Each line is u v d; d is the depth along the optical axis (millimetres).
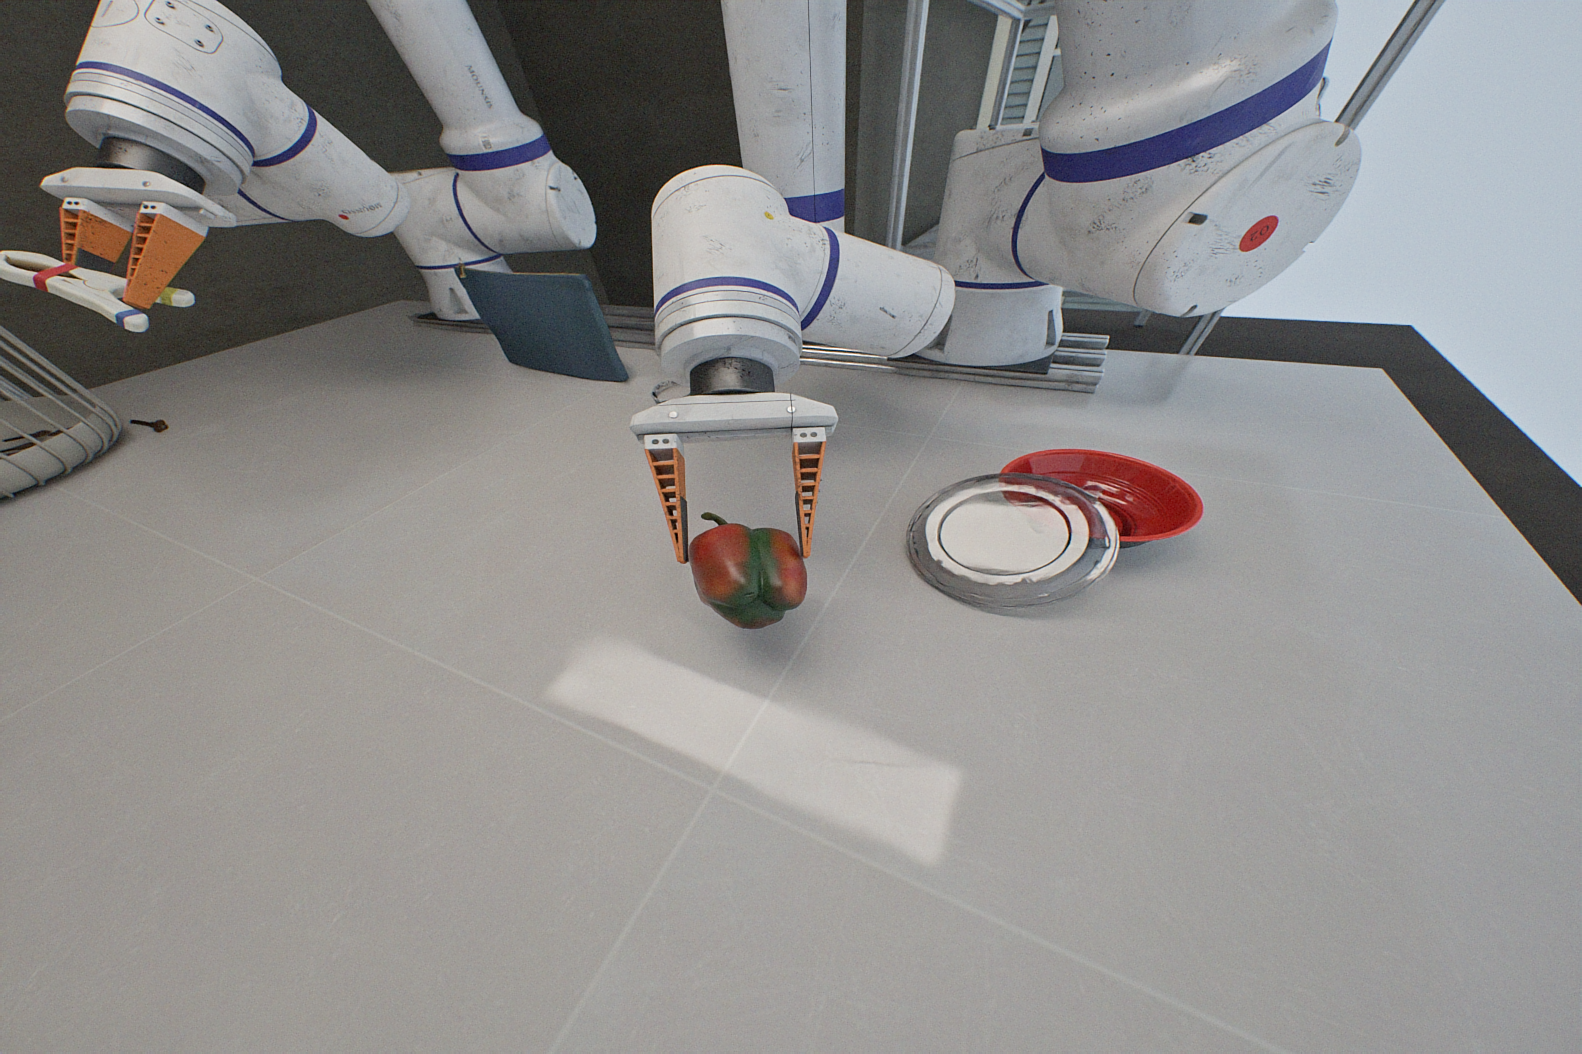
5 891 272
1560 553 1290
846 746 301
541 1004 221
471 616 408
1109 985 213
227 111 429
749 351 320
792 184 413
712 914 242
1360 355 2258
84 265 414
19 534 555
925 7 1231
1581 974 205
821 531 459
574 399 733
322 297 1383
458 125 741
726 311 302
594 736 318
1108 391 632
